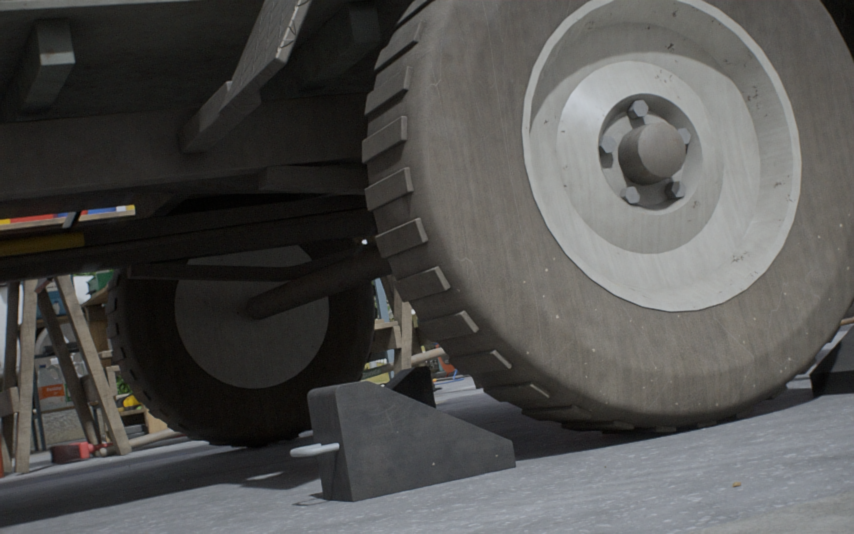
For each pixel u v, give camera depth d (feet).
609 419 5.145
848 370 5.738
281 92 6.747
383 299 22.184
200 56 6.275
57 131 5.918
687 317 5.237
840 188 5.566
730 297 5.323
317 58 6.214
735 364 5.248
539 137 5.263
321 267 9.938
